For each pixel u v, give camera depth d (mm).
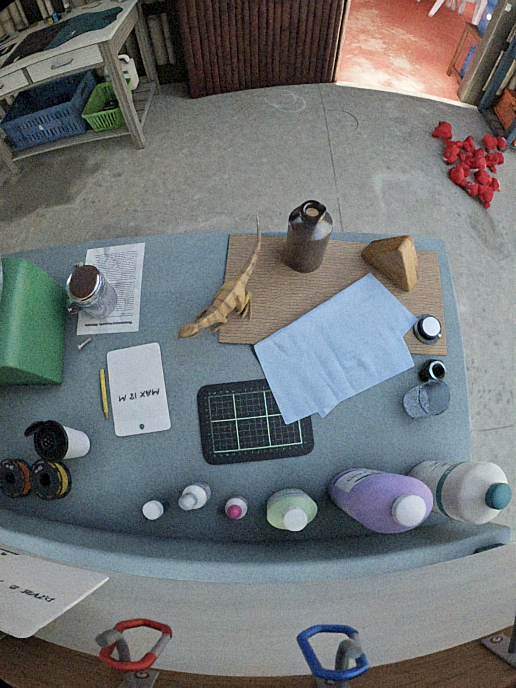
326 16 1420
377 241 676
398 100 1935
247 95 1908
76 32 1046
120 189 1724
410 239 604
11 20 1097
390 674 148
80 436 575
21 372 523
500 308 1583
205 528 580
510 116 1724
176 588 356
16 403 625
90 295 580
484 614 220
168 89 1937
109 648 140
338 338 656
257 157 1771
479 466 413
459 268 1630
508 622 190
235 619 283
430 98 1964
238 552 495
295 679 157
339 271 691
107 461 604
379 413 631
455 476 436
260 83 1878
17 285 517
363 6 2367
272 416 627
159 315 671
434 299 680
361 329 661
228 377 645
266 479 603
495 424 1446
